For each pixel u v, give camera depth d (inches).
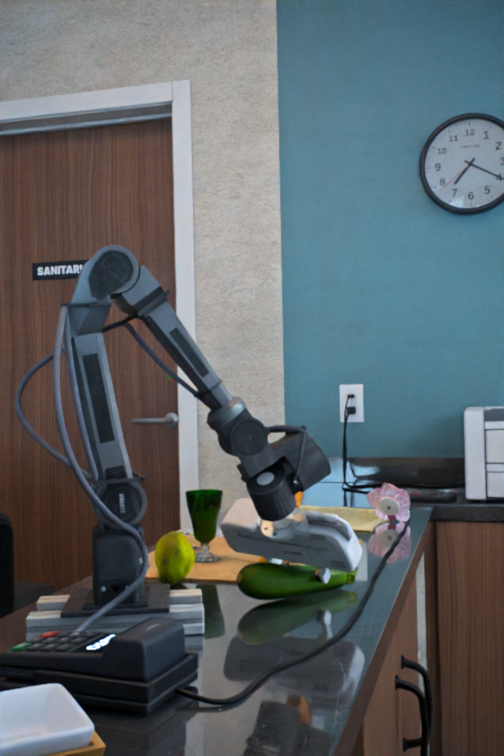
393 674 47.58
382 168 104.56
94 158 119.42
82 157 119.90
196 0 110.89
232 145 109.57
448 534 83.57
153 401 117.04
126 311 42.68
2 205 123.17
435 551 84.66
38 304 121.64
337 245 105.99
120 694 30.29
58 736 23.81
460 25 102.21
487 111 101.36
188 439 110.37
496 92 101.11
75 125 118.76
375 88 104.82
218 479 109.95
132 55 113.20
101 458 40.25
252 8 108.92
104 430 40.69
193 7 110.99
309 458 43.71
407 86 103.81
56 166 120.95
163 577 49.76
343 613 43.33
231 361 109.53
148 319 41.72
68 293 120.42
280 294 107.87
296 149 107.38
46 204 121.34
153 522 116.99
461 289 102.07
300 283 107.20
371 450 104.82
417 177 103.46
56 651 32.27
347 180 105.68
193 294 110.24
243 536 46.98
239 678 33.83
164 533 116.56
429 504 83.74
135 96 112.40
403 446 103.80
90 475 39.81
